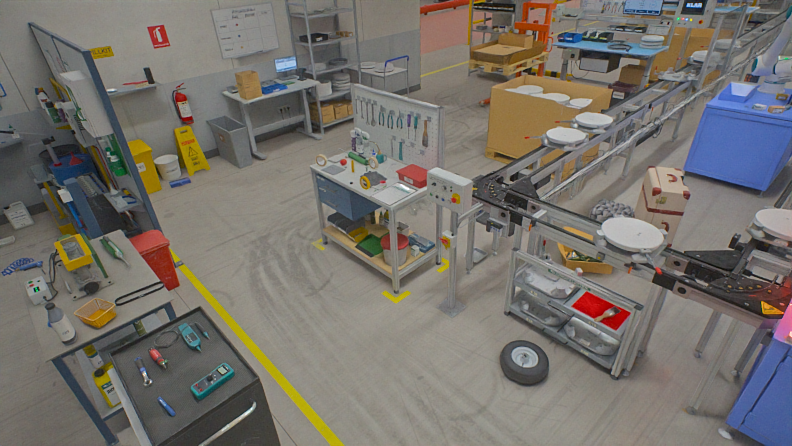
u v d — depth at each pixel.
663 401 2.828
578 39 7.508
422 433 2.712
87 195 4.150
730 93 5.053
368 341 3.353
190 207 5.243
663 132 6.481
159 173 6.051
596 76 9.108
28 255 4.549
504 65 6.992
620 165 5.651
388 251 3.703
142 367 2.060
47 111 4.654
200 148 6.008
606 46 7.162
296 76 6.778
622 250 2.650
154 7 5.312
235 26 6.012
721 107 4.767
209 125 6.275
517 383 2.982
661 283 2.545
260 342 3.397
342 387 3.018
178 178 5.929
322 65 6.757
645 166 5.594
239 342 3.407
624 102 4.995
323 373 3.123
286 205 5.178
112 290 2.736
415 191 3.500
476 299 3.687
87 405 2.549
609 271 3.869
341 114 7.244
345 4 7.056
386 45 7.931
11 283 4.171
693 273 2.568
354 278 3.991
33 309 2.624
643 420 2.725
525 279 3.220
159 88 5.665
